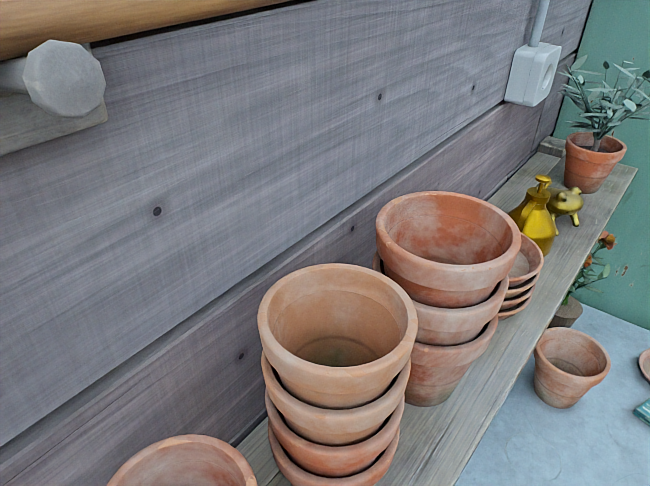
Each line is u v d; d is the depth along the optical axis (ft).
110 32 0.658
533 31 2.500
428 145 2.093
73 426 1.111
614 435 3.214
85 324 1.034
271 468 1.642
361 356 1.367
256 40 1.116
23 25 0.564
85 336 1.045
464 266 1.357
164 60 0.951
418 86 1.822
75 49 0.541
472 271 1.350
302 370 1.016
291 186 1.428
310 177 1.487
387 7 1.476
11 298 0.885
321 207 1.600
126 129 0.941
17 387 0.961
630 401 3.430
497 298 1.496
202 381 1.437
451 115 2.170
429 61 1.817
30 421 1.015
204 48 1.013
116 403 1.192
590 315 4.127
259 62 1.149
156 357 1.246
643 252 3.879
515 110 2.904
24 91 0.604
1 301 0.872
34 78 0.519
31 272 0.896
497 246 1.589
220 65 1.062
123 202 0.996
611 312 4.274
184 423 1.443
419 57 1.746
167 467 1.032
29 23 0.568
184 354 1.326
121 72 0.891
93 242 0.976
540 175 2.412
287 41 1.196
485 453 3.104
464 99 2.220
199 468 1.050
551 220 2.495
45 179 0.854
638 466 3.041
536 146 3.654
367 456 1.206
